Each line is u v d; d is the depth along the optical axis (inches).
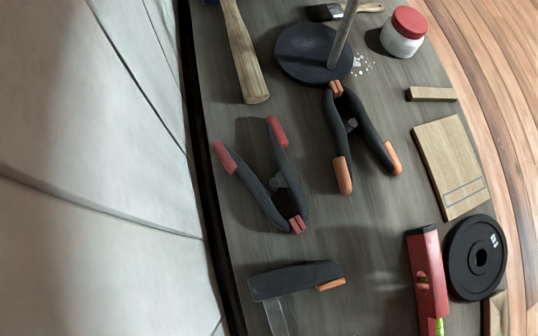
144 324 5.48
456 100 18.01
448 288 14.30
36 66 3.39
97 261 4.46
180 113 16.86
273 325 13.44
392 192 16.08
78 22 4.87
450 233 15.22
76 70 4.80
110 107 6.48
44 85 3.63
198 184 18.40
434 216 15.73
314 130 16.95
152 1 12.50
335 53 15.94
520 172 24.20
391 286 14.60
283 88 17.63
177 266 9.58
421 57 18.85
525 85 27.57
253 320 14.00
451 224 15.61
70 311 3.16
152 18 12.22
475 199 15.67
